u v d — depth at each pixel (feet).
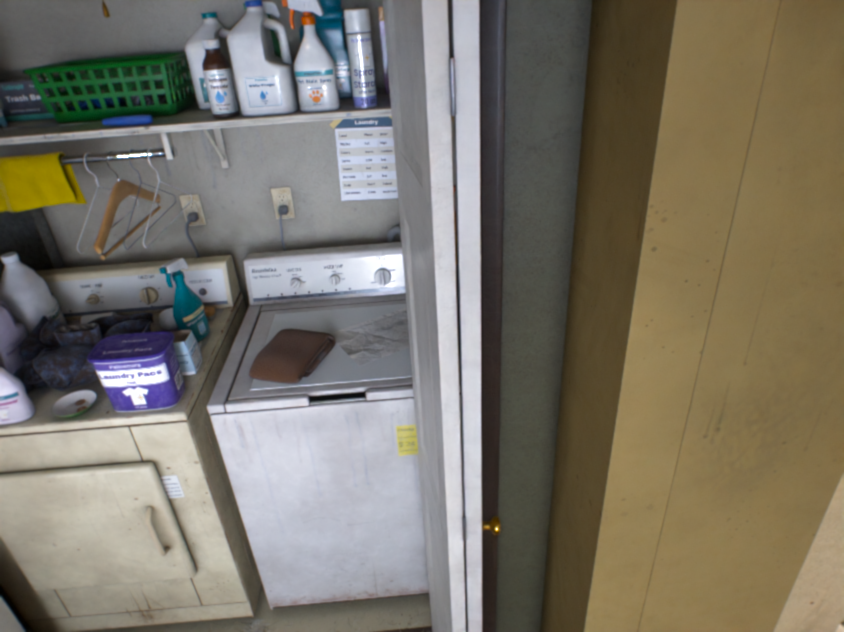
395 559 5.940
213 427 4.948
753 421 3.096
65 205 6.423
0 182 4.975
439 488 3.330
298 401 4.845
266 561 5.831
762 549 3.658
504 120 3.099
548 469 4.496
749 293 2.687
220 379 5.149
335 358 5.322
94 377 5.147
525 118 3.147
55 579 5.524
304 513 5.519
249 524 5.548
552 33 2.942
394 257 6.325
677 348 2.819
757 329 2.793
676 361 2.859
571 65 3.025
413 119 2.520
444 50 1.990
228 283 6.320
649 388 2.934
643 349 2.809
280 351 5.181
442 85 2.046
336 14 5.194
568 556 4.259
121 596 5.869
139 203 6.466
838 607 5.187
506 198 3.369
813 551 4.745
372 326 5.799
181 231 6.661
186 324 5.555
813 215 2.506
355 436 5.076
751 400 3.020
